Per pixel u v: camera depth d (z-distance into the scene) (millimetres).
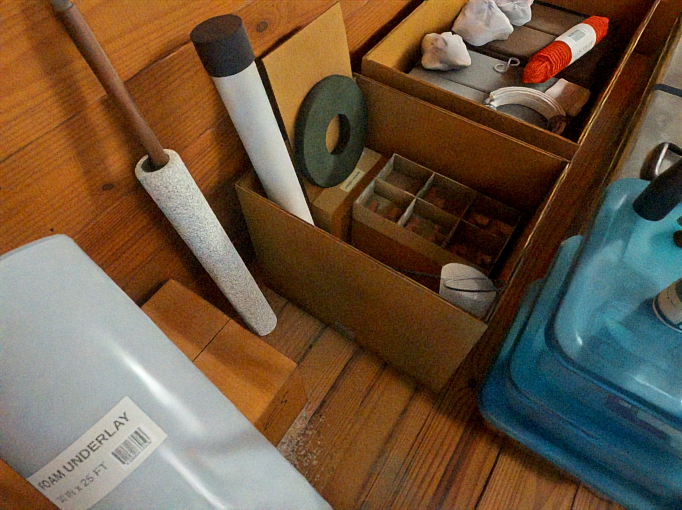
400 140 904
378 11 960
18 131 446
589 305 916
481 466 787
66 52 449
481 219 848
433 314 623
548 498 761
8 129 438
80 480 369
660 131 934
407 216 860
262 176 682
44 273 383
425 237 853
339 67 793
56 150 489
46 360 362
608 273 649
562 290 930
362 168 923
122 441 377
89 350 381
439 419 830
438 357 721
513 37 1066
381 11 972
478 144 801
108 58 489
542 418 769
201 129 667
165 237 716
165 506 385
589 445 809
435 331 659
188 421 414
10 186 466
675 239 542
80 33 426
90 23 455
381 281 639
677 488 749
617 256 630
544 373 721
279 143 647
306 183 833
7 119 433
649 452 804
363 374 876
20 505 542
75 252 427
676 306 460
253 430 484
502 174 817
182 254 778
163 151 555
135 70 525
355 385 863
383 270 613
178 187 575
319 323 935
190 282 843
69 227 552
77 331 381
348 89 801
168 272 769
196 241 651
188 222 619
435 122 822
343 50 785
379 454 795
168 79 571
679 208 818
